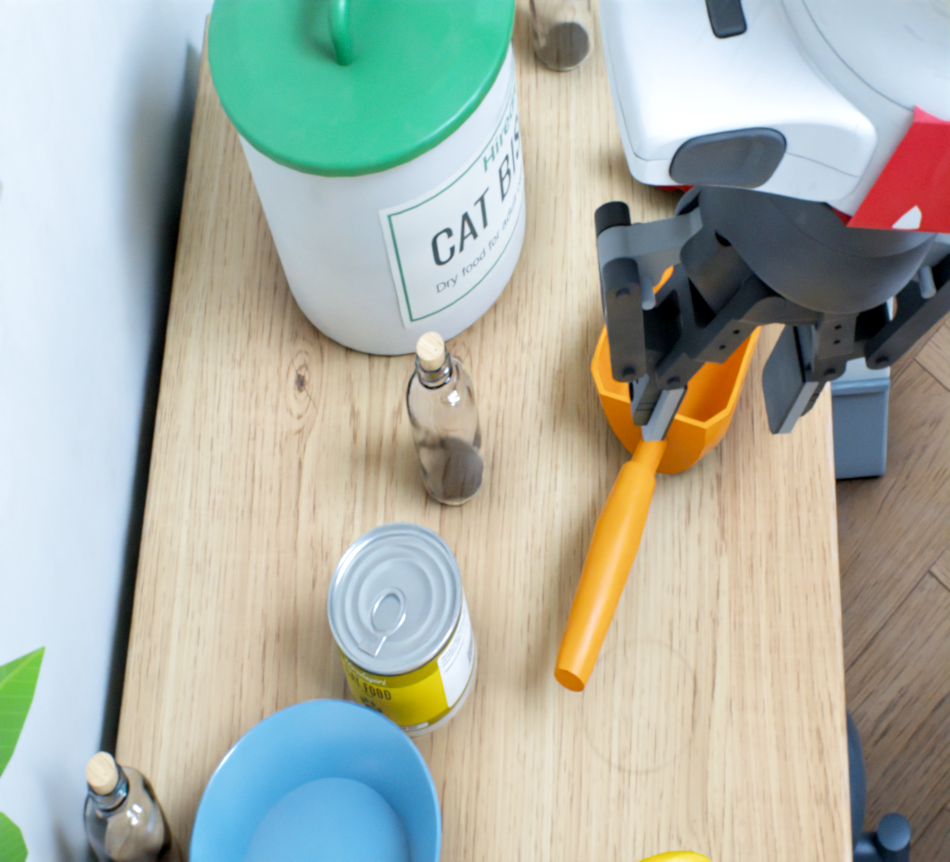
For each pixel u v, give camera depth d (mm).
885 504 2063
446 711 1160
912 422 2101
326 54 1175
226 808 1132
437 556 1148
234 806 1135
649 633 1174
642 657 1168
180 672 1204
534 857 1123
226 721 1186
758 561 1185
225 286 1325
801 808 1115
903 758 1941
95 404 1230
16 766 1082
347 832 1138
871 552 2042
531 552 1208
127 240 1303
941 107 563
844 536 2054
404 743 1121
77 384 1199
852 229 621
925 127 567
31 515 1116
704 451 1189
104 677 1231
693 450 1189
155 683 1203
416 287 1233
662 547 1198
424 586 1141
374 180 1161
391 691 1131
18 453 1100
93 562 1218
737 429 1226
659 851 1115
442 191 1186
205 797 1122
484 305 1279
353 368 1283
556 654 1176
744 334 705
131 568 1290
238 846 1137
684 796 1127
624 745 1146
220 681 1198
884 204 596
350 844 1135
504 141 1218
